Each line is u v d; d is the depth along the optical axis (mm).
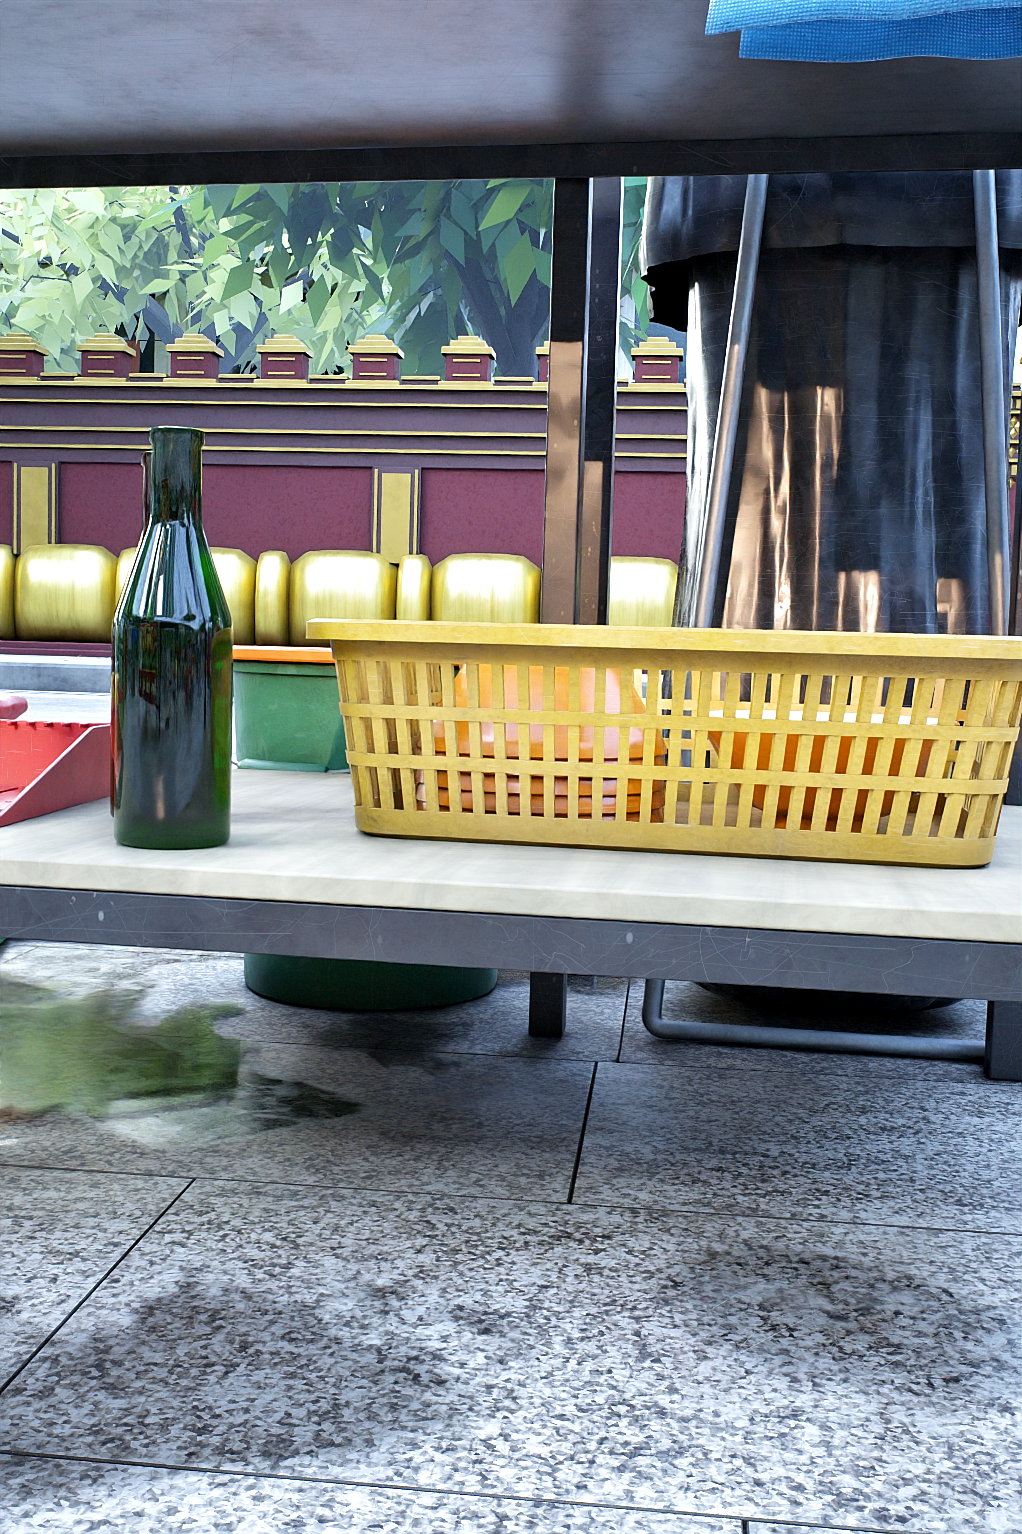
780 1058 1176
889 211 1147
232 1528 534
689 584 1274
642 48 968
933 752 756
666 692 1391
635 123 1107
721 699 1235
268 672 1268
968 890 698
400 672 801
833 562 1213
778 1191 885
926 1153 960
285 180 1190
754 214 1152
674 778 783
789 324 1212
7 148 1206
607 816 857
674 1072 1128
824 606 1213
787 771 849
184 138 1169
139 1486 559
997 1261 792
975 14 598
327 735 1256
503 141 1155
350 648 805
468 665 793
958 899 671
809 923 657
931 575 1210
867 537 1207
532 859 758
